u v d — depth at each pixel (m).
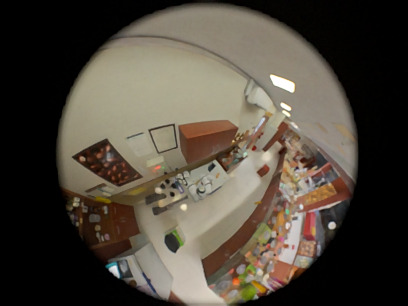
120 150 0.463
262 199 2.011
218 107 0.834
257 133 3.095
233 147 2.074
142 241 0.780
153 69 0.251
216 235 1.312
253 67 0.359
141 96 0.337
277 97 0.849
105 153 0.347
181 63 0.307
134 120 0.416
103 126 0.248
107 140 0.314
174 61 0.275
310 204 1.169
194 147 0.737
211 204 1.883
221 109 0.883
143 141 0.593
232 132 0.954
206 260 0.747
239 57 0.289
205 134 0.689
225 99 0.785
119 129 0.363
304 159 4.626
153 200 1.274
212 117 0.912
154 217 1.304
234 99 0.850
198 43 0.201
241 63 0.371
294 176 2.005
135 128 0.463
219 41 0.166
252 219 1.442
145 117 0.465
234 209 1.854
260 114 1.655
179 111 0.621
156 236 1.000
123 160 0.525
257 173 2.920
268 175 2.980
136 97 0.318
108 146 0.347
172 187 1.177
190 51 0.254
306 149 4.512
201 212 1.690
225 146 1.154
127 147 0.504
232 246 0.887
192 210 1.684
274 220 0.954
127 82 0.209
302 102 0.367
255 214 1.557
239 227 1.487
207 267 0.550
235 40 0.133
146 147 0.658
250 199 2.116
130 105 0.324
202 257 0.869
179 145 0.948
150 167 0.752
